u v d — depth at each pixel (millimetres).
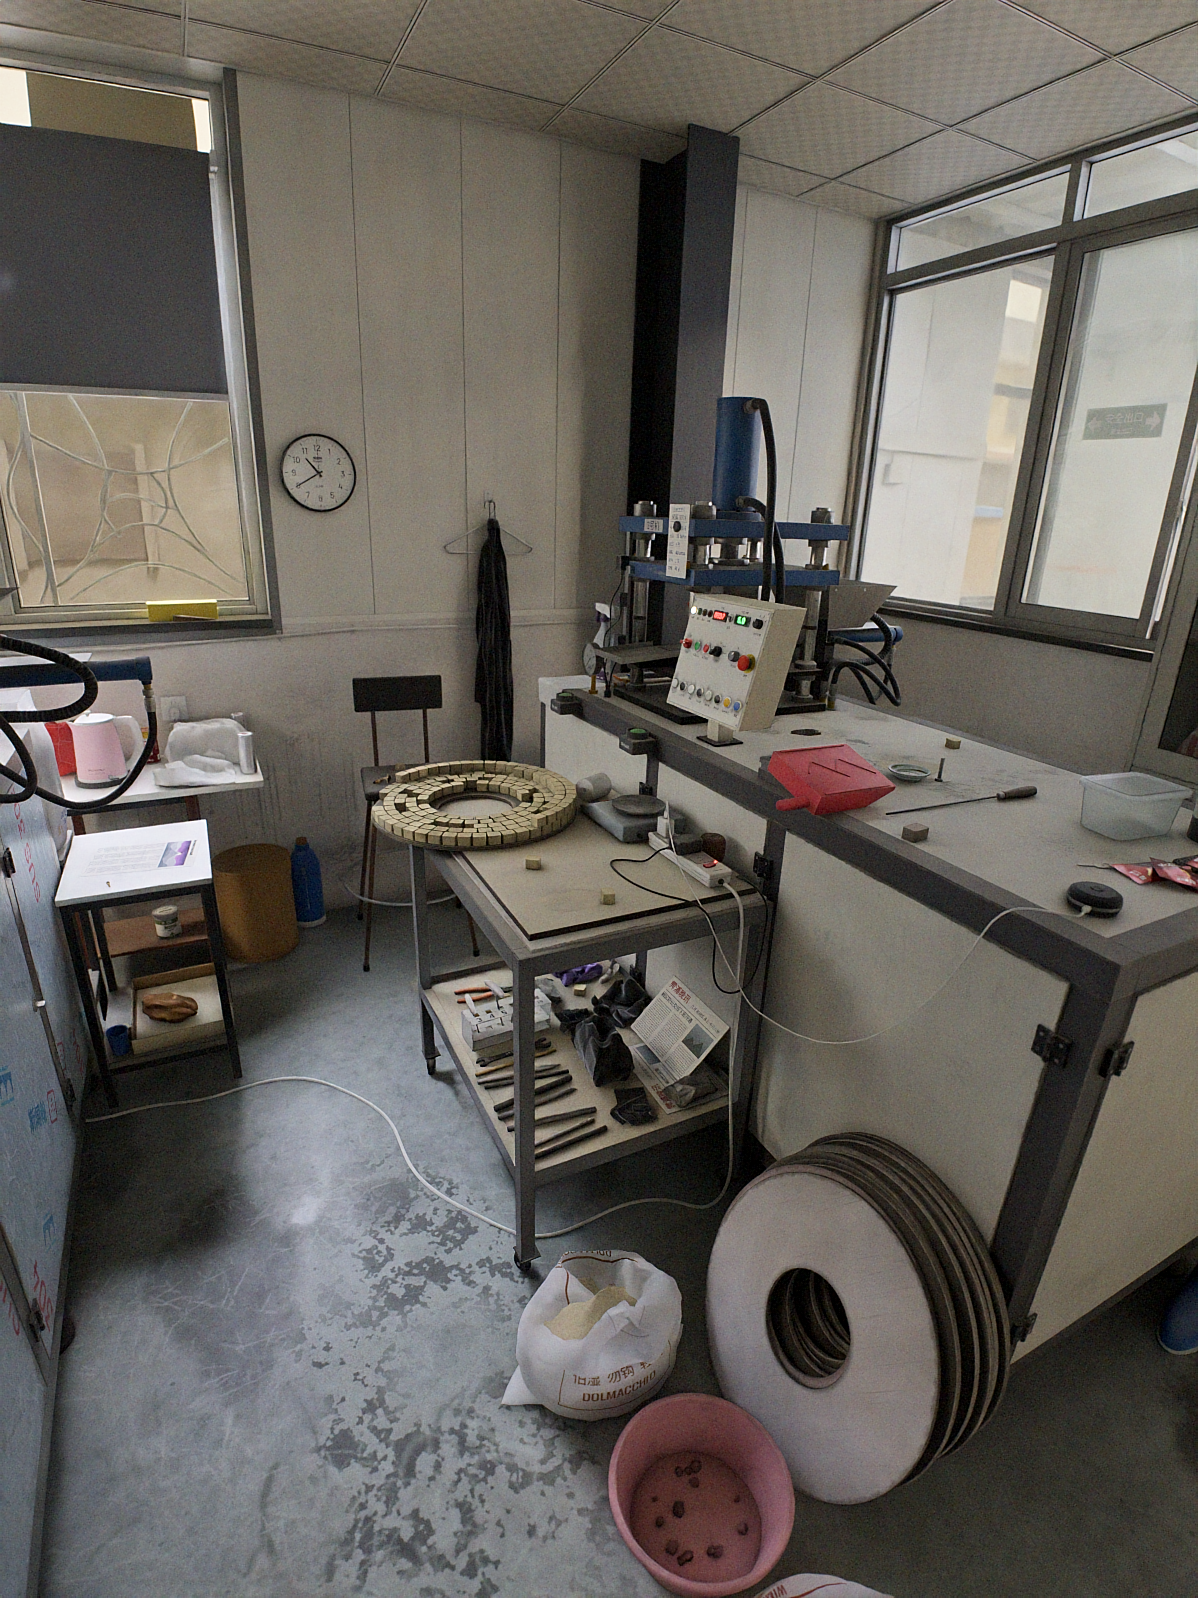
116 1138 2181
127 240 2486
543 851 1929
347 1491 1396
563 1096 1971
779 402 3643
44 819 2104
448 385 2995
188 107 2490
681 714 2304
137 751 2691
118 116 2411
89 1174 2056
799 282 3486
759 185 3230
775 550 2109
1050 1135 1235
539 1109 1925
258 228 2563
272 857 3067
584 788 2264
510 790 2257
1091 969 1141
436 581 3225
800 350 3601
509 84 2490
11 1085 1467
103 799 1860
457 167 2757
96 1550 1280
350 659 3176
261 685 3058
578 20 2132
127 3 2040
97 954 2615
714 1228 1979
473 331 2969
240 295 2616
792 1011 1787
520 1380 1574
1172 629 2348
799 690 2492
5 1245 1282
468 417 3067
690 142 2740
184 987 2632
